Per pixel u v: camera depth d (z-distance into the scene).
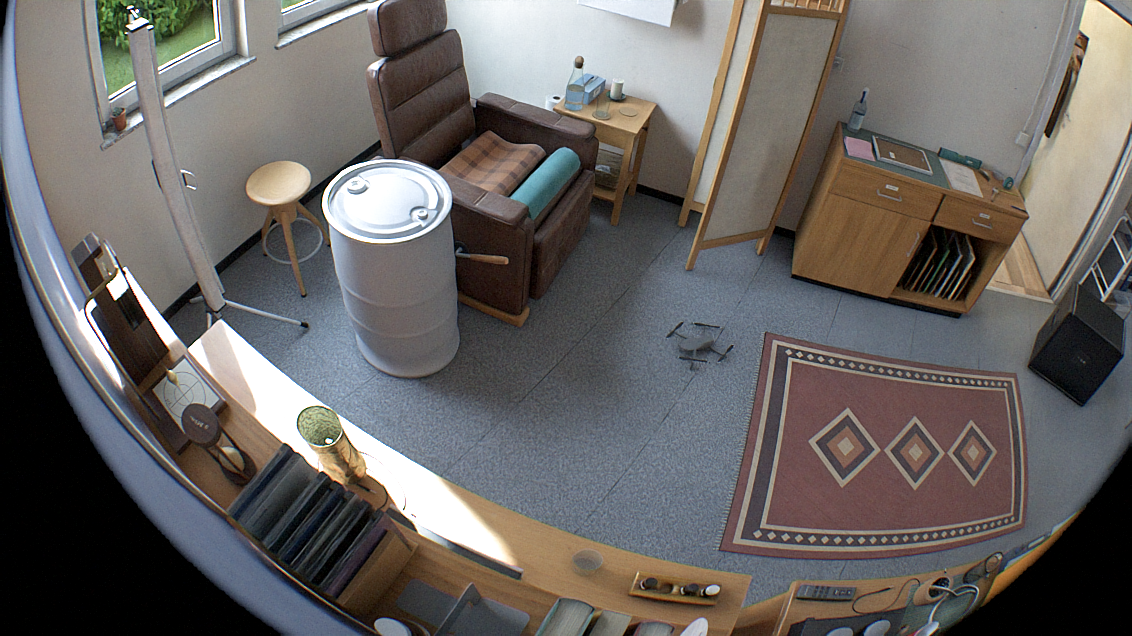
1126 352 1.884
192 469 0.350
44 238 0.361
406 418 1.680
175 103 1.579
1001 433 1.669
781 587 1.159
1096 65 2.600
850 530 1.364
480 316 2.235
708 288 2.616
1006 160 2.410
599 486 1.577
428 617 0.313
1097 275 2.336
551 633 0.225
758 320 2.446
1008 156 2.397
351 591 0.262
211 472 0.368
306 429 0.711
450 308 1.868
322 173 2.726
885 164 2.338
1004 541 0.990
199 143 1.788
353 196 1.673
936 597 0.488
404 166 1.886
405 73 2.162
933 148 2.561
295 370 1.703
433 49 2.345
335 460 0.693
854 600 0.611
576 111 2.772
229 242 2.058
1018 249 3.144
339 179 1.734
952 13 2.262
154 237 1.546
